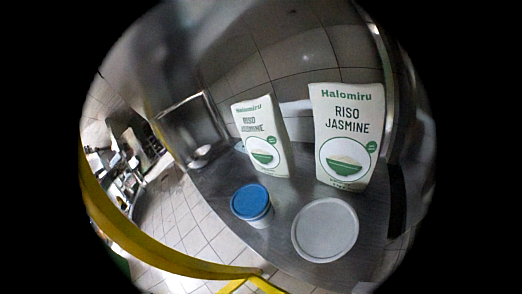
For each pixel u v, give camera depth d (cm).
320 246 12.5
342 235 12.0
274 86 58.8
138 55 6.6
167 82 32.3
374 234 13.1
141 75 14.2
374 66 16.7
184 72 34.4
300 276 15.2
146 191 149.0
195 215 70.4
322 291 12.4
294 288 18.9
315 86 22.9
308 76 42.8
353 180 26.0
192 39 15.7
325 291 11.7
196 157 98.1
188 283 22.4
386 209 15.4
